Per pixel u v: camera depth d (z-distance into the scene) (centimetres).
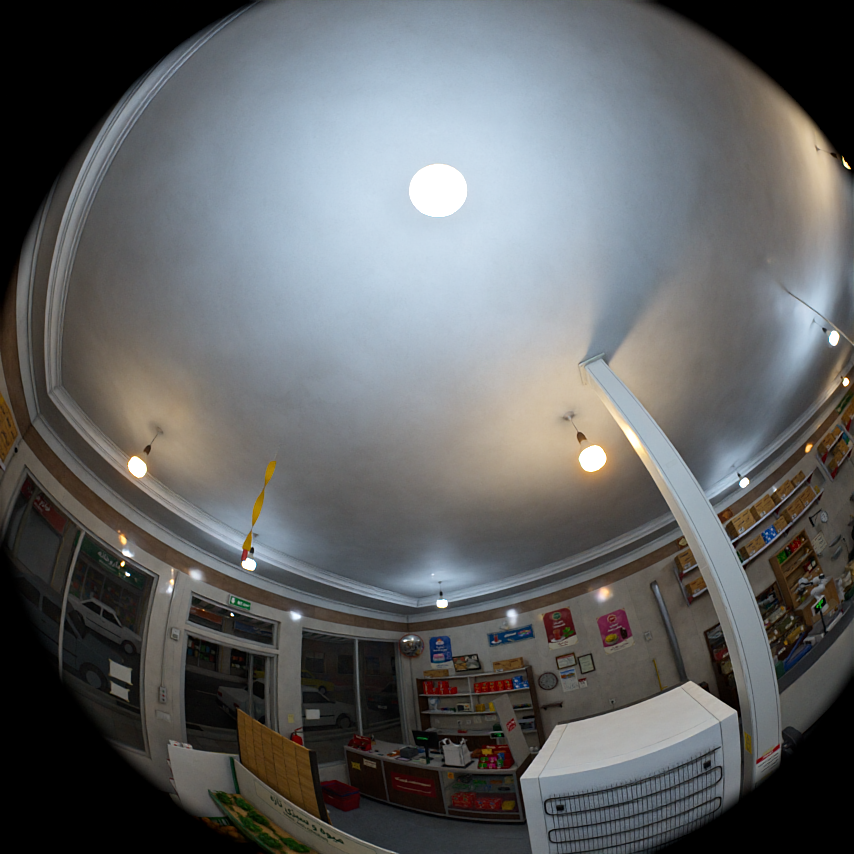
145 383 87.7
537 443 156.1
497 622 392.0
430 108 45.8
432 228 75.5
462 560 281.4
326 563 261.2
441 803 102.1
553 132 52.1
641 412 91.1
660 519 305.5
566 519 241.3
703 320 104.9
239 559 221.3
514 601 403.0
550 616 359.8
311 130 44.1
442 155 58.2
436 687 341.3
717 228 68.4
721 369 130.9
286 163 50.0
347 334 98.0
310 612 298.4
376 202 66.8
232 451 131.5
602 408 142.6
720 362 126.5
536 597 391.4
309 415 122.2
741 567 43.0
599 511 243.1
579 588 367.0
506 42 25.4
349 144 51.0
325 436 132.9
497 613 402.8
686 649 215.5
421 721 289.5
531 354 114.3
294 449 136.6
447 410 130.9
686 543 313.0
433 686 345.5
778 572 176.4
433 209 46.4
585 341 111.7
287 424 124.0
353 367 108.4
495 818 73.8
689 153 46.4
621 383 103.6
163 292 63.8
